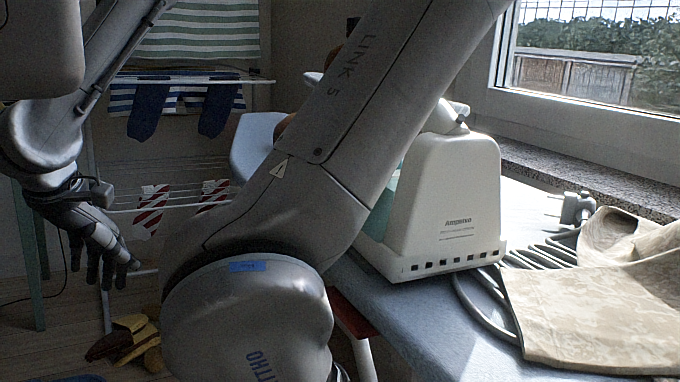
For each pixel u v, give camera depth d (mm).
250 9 1653
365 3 1576
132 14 562
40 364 1655
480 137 400
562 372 326
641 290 403
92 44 547
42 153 527
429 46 253
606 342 344
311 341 246
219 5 1603
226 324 221
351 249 470
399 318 377
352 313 481
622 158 1003
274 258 229
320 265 266
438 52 255
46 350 1725
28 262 1735
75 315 1933
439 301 404
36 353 1707
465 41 265
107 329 1817
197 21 1595
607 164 1034
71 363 1668
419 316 381
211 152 2413
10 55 234
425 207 394
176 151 2341
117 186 2274
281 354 234
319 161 239
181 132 2325
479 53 1306
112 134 2201
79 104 546
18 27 233
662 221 772
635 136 955
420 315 383
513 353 343
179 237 244
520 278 425
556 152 1137
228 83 1632
